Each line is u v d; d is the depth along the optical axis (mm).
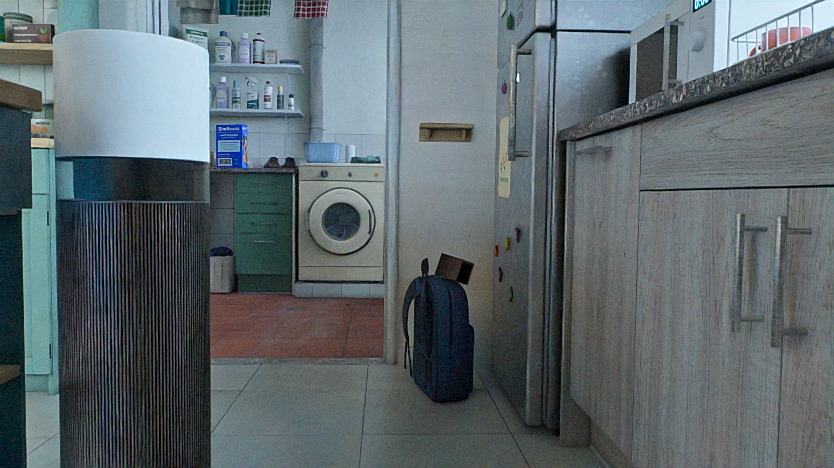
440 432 1963
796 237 841
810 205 814
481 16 2697
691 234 1126
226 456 1761
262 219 4606
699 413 1092
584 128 1602
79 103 977
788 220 857
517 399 2027
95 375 995
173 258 1028
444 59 2698
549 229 1890
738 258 903
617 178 1484
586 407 1691
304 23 5119
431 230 2732
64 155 996
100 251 984
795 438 839
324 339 3230
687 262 1140
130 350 998
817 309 799
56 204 1025
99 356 993
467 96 2711
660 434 1243
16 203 1109
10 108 1122
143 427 1012
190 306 1060
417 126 2706
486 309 2764
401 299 2741
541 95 1856
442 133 2702
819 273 796
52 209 2246
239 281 4684
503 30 2325
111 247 984
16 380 1162
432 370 2246
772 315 818
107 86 972
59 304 1027
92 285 988
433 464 1726
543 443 1883
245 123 5134
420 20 2684
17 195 1112
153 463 1024
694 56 1420
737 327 907
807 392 816
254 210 4600
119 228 985
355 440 1889
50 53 2373
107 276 986
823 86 792
